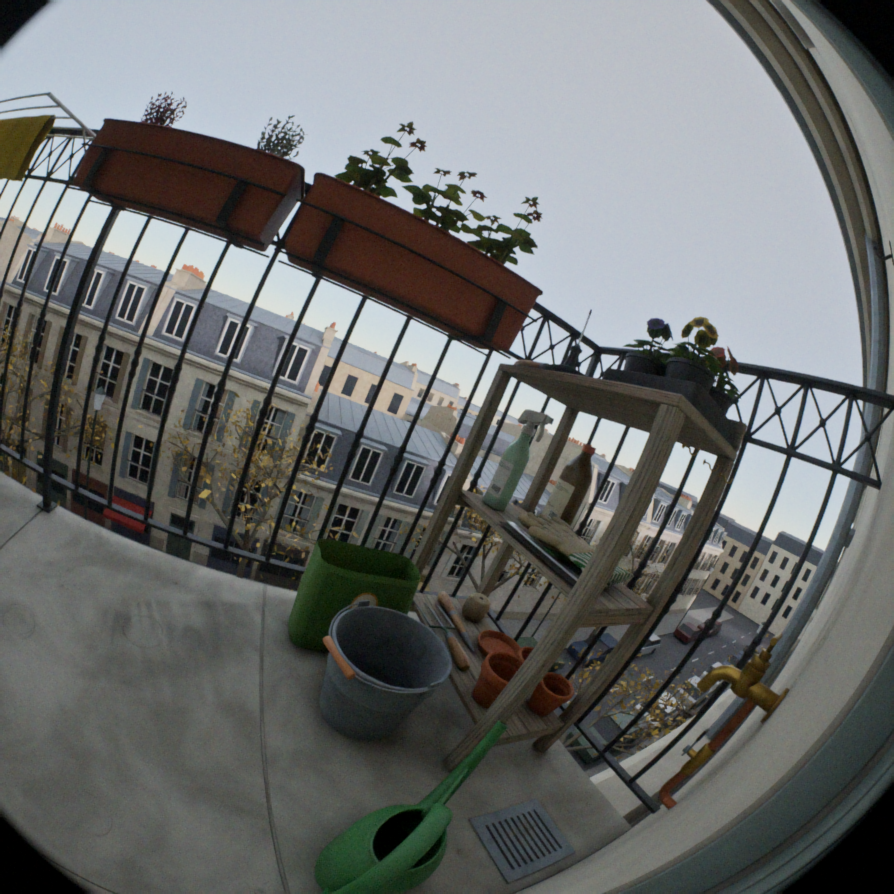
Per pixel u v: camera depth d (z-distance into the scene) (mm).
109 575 570
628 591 610
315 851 243
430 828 206
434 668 615
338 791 384
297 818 297
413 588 785
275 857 204
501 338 706
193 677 481
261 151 453
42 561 441
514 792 468
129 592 570
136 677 395
